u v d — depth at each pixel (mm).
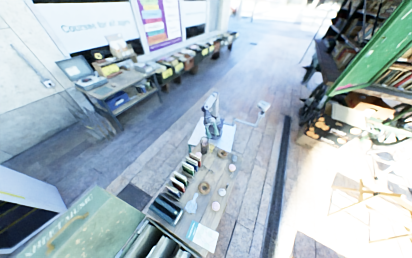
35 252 432
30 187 1324
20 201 1134
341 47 2368
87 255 626
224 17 6120
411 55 1443
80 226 470
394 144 2082
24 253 436
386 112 1769
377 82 1699
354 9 2361
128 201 1633
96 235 644
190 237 831
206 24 5421
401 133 1839
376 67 1452
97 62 2110
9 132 1865
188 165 1000
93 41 2479
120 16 2706
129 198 1657
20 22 1617
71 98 2328
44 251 430
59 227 482
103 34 2572
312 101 2524
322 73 2052
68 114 2377
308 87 3921
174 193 945
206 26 5470
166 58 3192
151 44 3577
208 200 987
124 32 2884
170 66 2982
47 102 2084
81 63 2053
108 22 2569
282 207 1648
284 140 2429
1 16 1499
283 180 1894
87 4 2226
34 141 2123
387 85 1674
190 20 4551
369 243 1424
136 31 3100
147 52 3511
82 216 487
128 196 1672
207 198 996
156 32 3572
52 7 1924
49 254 420
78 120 2549
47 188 1535
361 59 1180
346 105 2114
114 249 749
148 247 972
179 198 982
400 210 1272
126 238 807
